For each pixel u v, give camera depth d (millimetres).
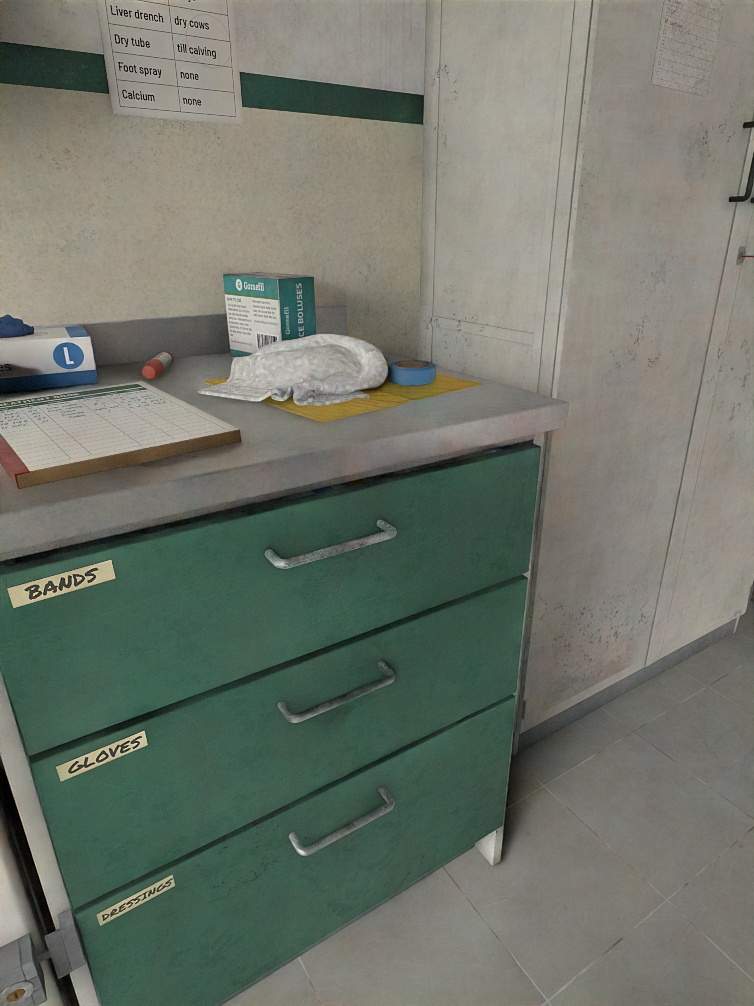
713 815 1293
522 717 1379
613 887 1153
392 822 946
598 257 1043
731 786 1361
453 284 1265
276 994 993
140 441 632
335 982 1008
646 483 1341
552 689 1412
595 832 1258
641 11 925
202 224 1086
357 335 1319
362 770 875
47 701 592
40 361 889
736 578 1732
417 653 850
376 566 758
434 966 1030
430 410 791
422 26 1177
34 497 536
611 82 938
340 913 951
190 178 1052
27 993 663
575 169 973
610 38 911
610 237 1043
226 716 711
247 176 1099
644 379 1218
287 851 841
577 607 1356
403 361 948
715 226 1180
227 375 986
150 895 738
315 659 755
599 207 1008
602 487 1261
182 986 819
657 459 1333
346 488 709
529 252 1080
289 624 716
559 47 946
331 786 850
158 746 675
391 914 1108
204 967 829
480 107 1104
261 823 798
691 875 1174
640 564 1437
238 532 642
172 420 702
